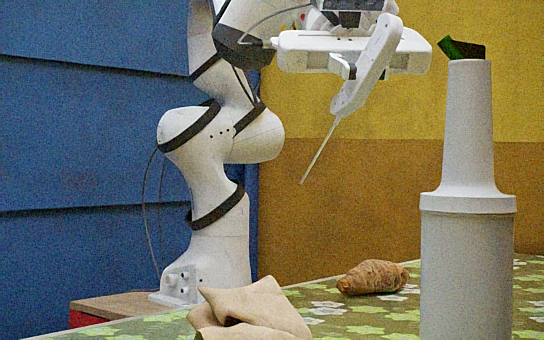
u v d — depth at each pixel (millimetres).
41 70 1715
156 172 1980
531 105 1759
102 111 1845
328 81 2086
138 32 1914
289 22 1205
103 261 1867
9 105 1656
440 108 1892
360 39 1090
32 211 1714
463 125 798
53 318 1761
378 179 1994
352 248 2040
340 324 1000
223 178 1547
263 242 2216
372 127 2005
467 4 1851
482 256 775
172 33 2002
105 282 1873
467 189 792
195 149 1529
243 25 1193
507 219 785
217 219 1547
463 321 778
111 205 1883
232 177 2201
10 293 1676
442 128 1889
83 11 1787
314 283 1307
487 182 796
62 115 1759
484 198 773
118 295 1695
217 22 1261
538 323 1022
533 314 1079
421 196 819
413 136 1935
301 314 1058
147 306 1581
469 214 774
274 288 826
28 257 1709
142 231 1960
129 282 1930
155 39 1957
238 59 1212
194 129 1520
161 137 1541
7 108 1652
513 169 1784
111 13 1849
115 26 1859
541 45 1746
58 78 1749
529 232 1761
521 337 943
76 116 1788
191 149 1528
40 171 1717
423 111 1919
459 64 803
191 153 1531
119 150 1887
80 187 1800
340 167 2063
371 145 2007
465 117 798
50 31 1720
